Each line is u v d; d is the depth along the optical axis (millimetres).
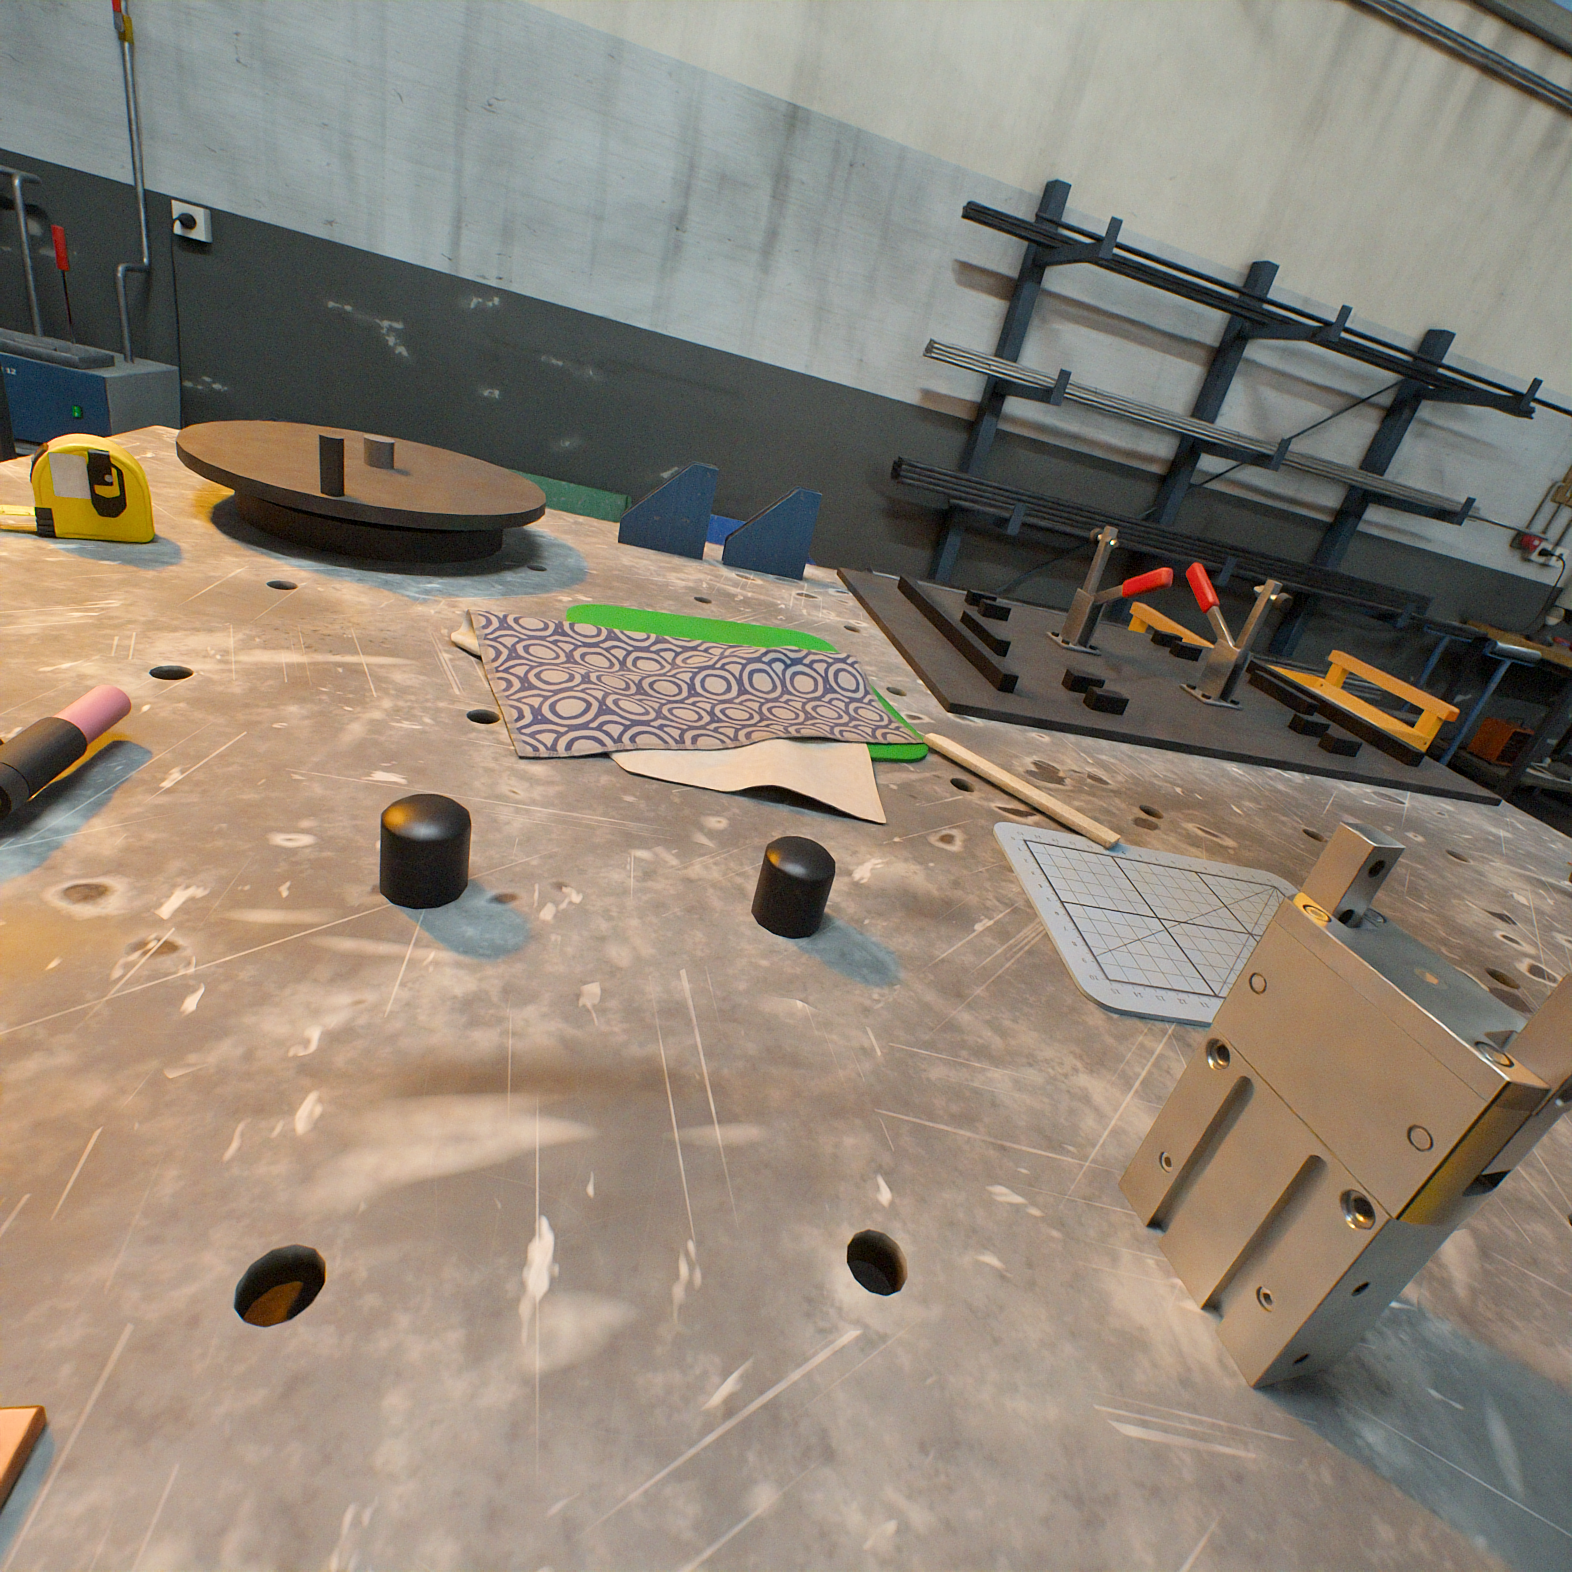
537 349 2702
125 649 356
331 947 238
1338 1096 177
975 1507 156
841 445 3028
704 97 2479
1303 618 3663
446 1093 205
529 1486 142
